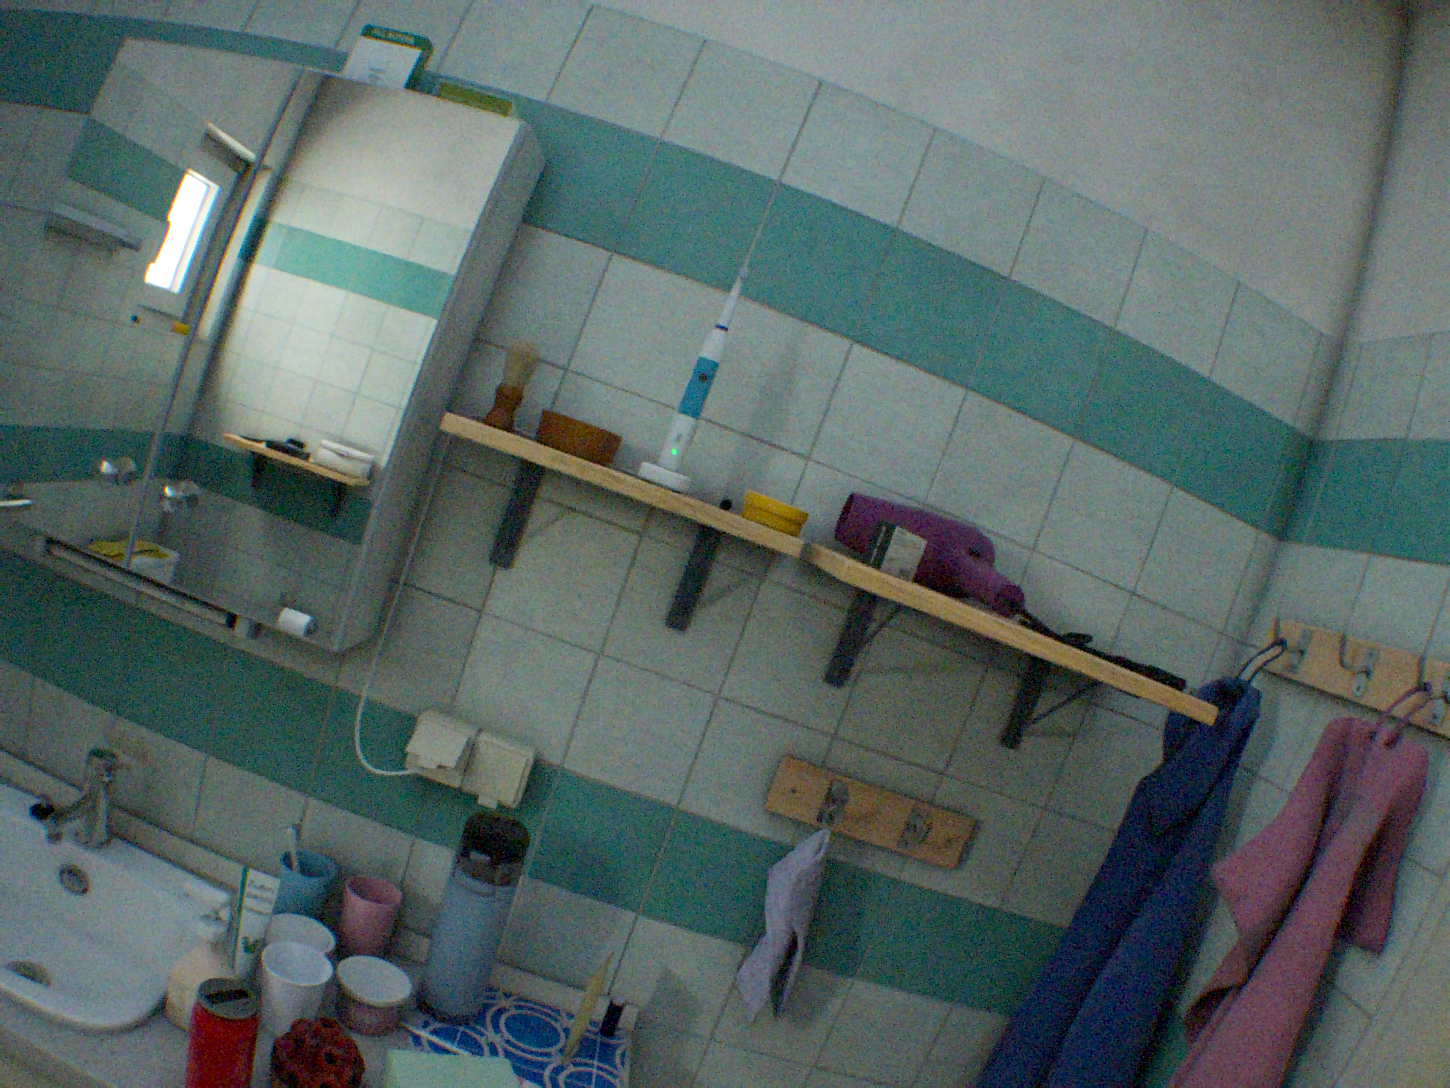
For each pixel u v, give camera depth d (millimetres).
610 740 1170
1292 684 1097
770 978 1147
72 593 1067
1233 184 1120
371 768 1056
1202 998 942
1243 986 867
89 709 1095
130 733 1106
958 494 1158
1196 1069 841
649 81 1035
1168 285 1136
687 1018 1245
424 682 1136
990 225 1103
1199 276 1137
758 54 1042
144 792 1122
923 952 1260
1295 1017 792
